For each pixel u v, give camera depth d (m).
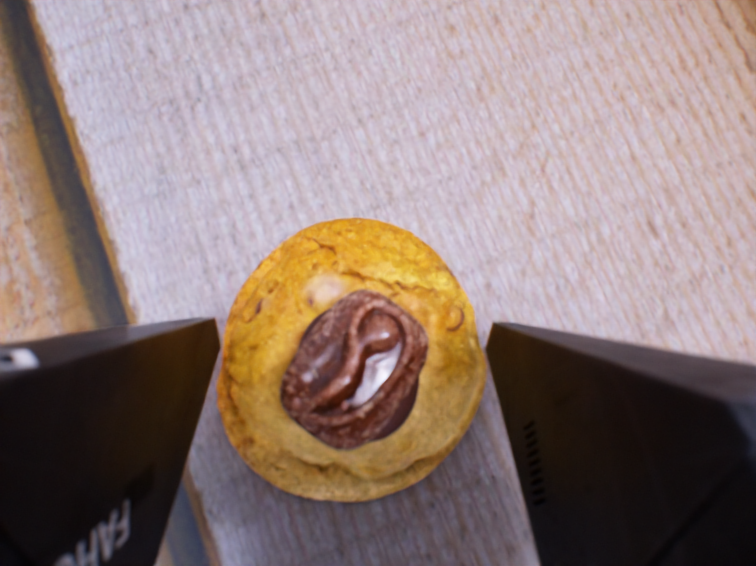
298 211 0.160
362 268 0.141
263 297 0.145
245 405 0.138
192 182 0.160
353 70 0.169
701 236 0.165
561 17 0.177
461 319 0.145
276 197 0.161
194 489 0.144
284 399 0.121
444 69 0.171
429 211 0.162
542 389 0.102
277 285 0.146
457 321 0.144
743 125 0.173
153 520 0.097
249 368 0.137
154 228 0.157
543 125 0.169
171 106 0.164
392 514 0.146
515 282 0.159
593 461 0.080
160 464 0.100
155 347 0.096
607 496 0.075
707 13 0.180
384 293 0.140
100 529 0.076
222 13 0.171
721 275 0.163
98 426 0.075
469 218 0.162
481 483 0.148
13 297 0.151
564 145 0.168
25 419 0.058
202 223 0.158
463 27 0.174
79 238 0.155
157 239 0.156
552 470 0.096
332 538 0.144
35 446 0.060
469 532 0.146
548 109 0.170
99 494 0.076
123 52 0.167
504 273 0.160
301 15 0.172
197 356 0.122
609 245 0.163
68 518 0.068
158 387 0.098
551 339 0.100
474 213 0.163
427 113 0.168
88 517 0.073
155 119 0.163
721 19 0.180
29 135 0.160
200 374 0.125
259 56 0.169
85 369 0.071
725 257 0.164
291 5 0.173
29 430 0.059
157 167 0.160
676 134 0.171
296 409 0.119
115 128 0.162
